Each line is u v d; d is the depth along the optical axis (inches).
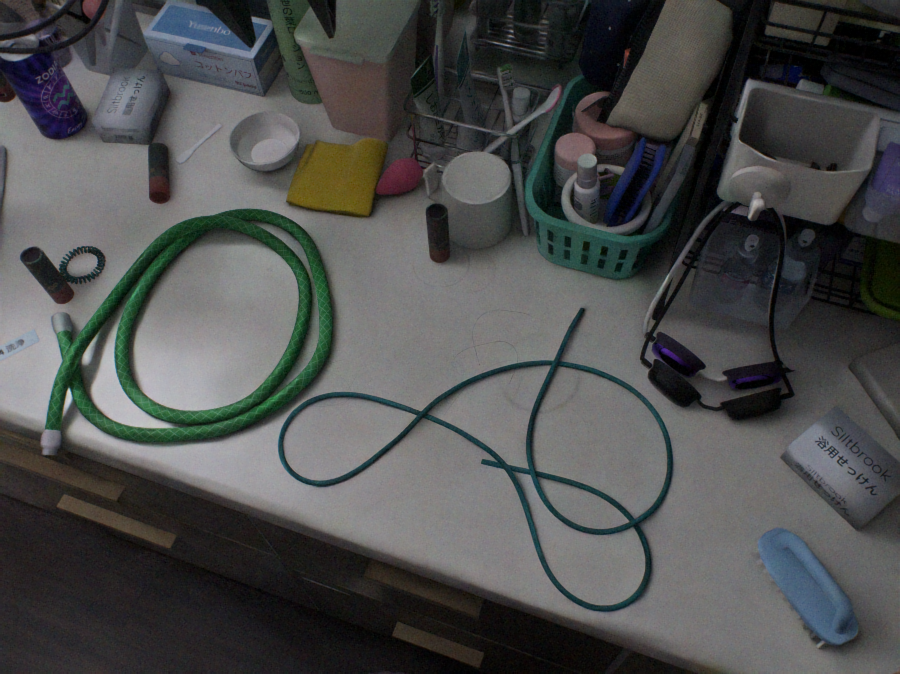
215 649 57.66
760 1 24.34
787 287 29.69
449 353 33.83
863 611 28.30
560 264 35.62
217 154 39.65
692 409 32.25
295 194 37.55
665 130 33.14
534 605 29.03
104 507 50.39
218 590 59.68
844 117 25.65
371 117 38.31
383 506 30.68
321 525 30.50
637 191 32.71
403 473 31.30
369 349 34.04
